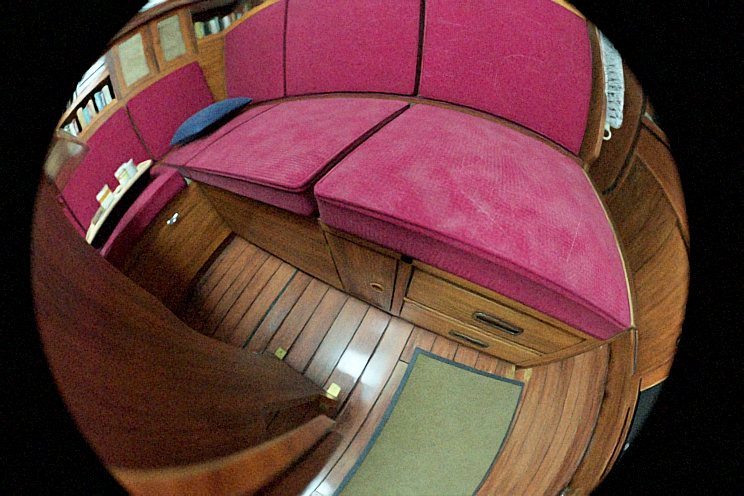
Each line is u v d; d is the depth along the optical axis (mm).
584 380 322
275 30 451
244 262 757
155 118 512
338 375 507
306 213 322
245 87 717
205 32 429
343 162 300
